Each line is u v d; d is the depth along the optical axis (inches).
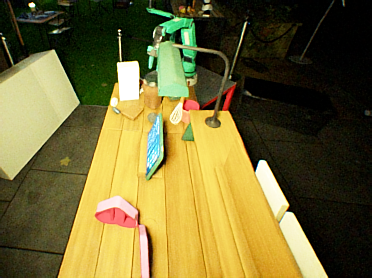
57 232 60.40
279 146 83.43
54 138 90.80
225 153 29.80
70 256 25.86
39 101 83.08
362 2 264.90
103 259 25.49
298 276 13.96
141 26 216.36
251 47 144.89
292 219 14.97
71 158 81.78
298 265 14.42
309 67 135.19
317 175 72.93
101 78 132.10
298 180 71.47
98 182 33.90
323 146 83.04
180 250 26.00
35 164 79.91
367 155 79.40
